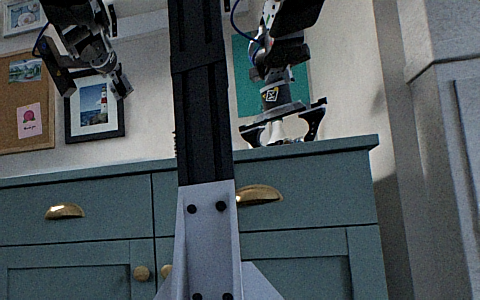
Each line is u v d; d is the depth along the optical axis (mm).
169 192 714
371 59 754
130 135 1232
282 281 645
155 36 1251
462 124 606
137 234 722
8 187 819
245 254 660
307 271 635
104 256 736
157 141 1202
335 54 919
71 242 774
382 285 595
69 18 500
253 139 750
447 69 626
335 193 631
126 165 733
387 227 732
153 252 708
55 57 647
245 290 331
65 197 777
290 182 654
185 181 368
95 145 1264
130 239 744
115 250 731
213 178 356
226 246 336
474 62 616
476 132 598
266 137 1101
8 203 815
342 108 898
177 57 386
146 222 720
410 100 698
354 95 835
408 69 690
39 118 1326
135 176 738
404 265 683
